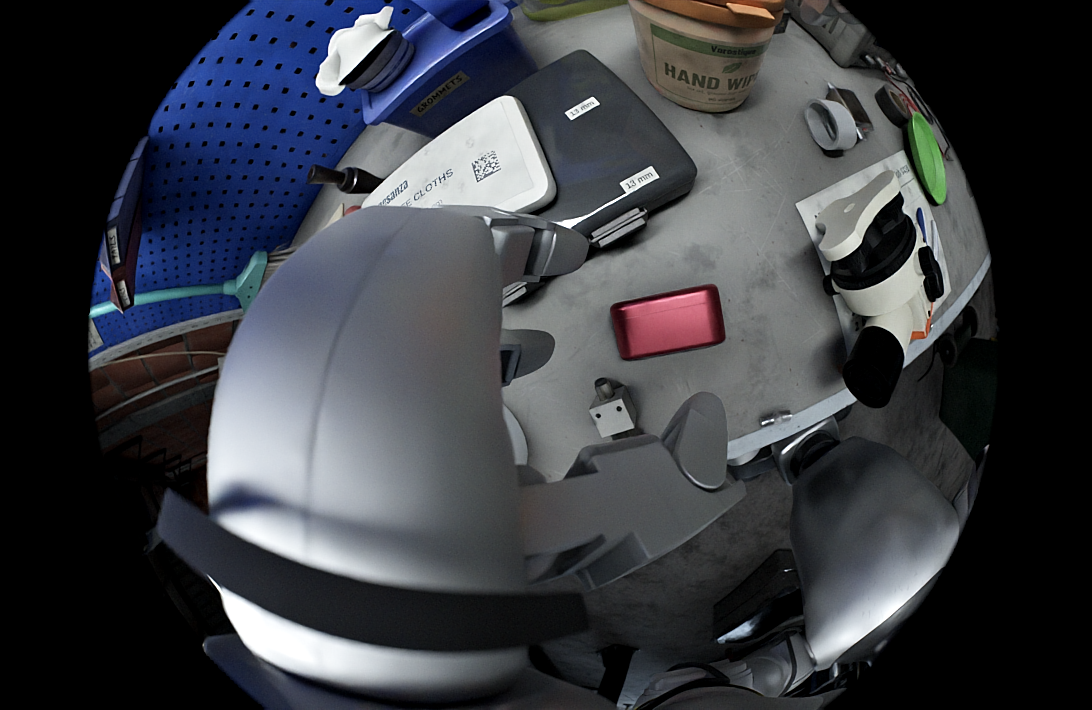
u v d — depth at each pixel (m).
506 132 0.187
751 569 1.098
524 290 0.245
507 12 0.122
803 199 0.171
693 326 0.212
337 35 0.095
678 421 0.076
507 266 0.084
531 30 0.211
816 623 0.070
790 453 0.326
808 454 0.286
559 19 0.191
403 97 0.185
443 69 0.175
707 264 0.229
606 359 0.285
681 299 0.212
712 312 0.205
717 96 0.150
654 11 0.080
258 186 0.273
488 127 0.191
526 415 0.334
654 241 0.243
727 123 0.181
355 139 0.350
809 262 0.185
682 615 1.356
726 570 1.165
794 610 0.677
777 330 0.214
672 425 0.078
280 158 0.263
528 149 0.188
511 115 0.183
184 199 0.126
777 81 0.132
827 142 0.129
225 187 0.204
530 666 2.670
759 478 1.023
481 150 0.198
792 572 0.807
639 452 0.053
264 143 0.206
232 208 0.257
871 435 0.717
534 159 0.189
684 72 0.136
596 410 0.263
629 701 2.406
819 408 0.205
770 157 0.174
